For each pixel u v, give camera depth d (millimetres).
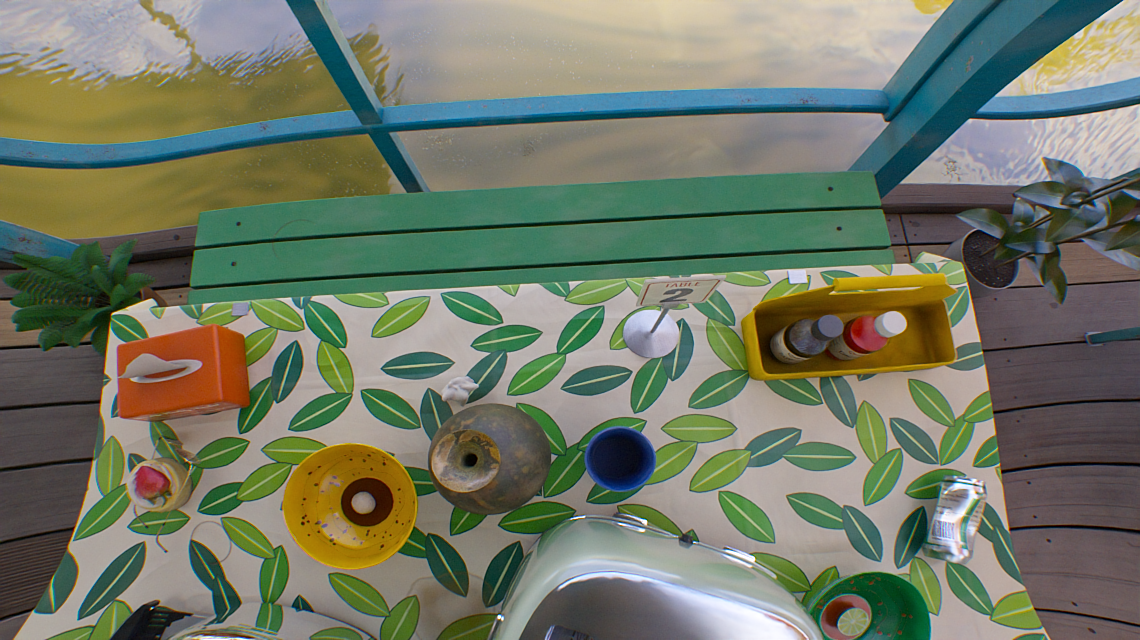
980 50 805
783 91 1089
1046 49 779
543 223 1127
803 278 776
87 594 672
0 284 1555
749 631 485
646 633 482
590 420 730
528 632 489
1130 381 1482
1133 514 1394
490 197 1135
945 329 713
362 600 674
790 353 679
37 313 1183
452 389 708
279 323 763
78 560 682
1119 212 1057
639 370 746
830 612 662
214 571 678
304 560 685
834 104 1083
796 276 777
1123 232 987
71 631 664
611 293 772
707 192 1137
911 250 1576
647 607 491
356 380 743
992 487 704
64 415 1458
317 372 746
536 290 773
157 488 640
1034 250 1148
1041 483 1410
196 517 696
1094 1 718
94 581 675
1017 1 751
